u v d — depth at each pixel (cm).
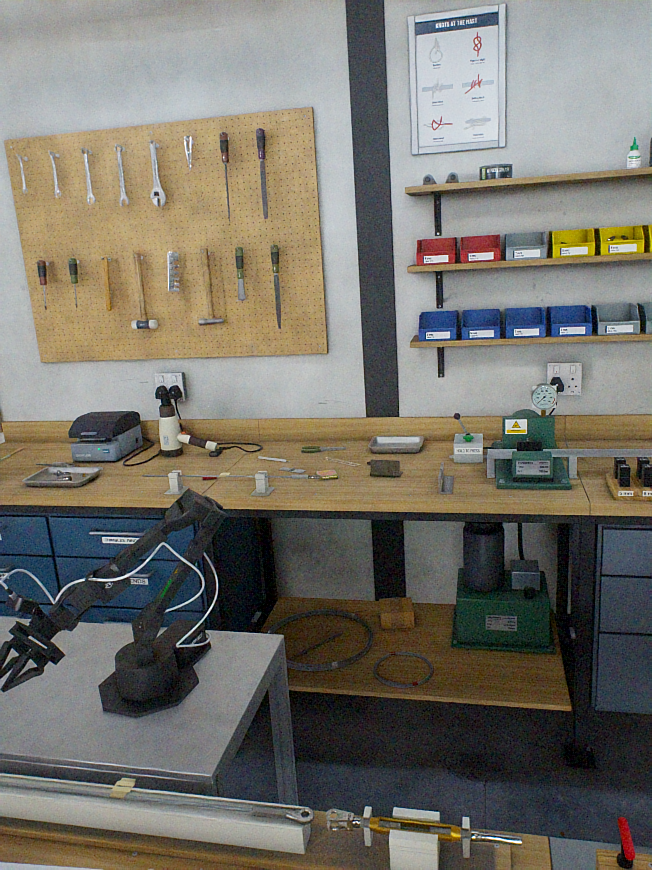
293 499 223.2
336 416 294.9
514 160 255.7
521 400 277.5
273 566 304.8
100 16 272.3
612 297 260.9
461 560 300.2
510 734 244.7
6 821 119.6
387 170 264.7
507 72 248.8
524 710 256.5
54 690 156.6
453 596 305.3
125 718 145.5
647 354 263.5
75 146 285.9
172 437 276.1
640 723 245.9
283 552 316.7
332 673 251.8
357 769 233.0
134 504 235.5
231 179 276.5
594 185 252.4
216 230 283.0
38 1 275.7
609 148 248.4
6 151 292.5
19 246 304.3
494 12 243.9
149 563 244.6
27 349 316.6
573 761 228.8
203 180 278.8
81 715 147.4
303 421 287.9
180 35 268.1
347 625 282.8
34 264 303.1
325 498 222.1
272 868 108.4
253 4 260.0
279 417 300.3
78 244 296.6
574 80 245.2
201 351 297.8
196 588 243.3
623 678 219.7
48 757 135.6
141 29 270.5
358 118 262.1
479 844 109.1
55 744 139.1
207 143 274.8
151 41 270.9
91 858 112.6
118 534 239.5
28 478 254.8
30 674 135.9
